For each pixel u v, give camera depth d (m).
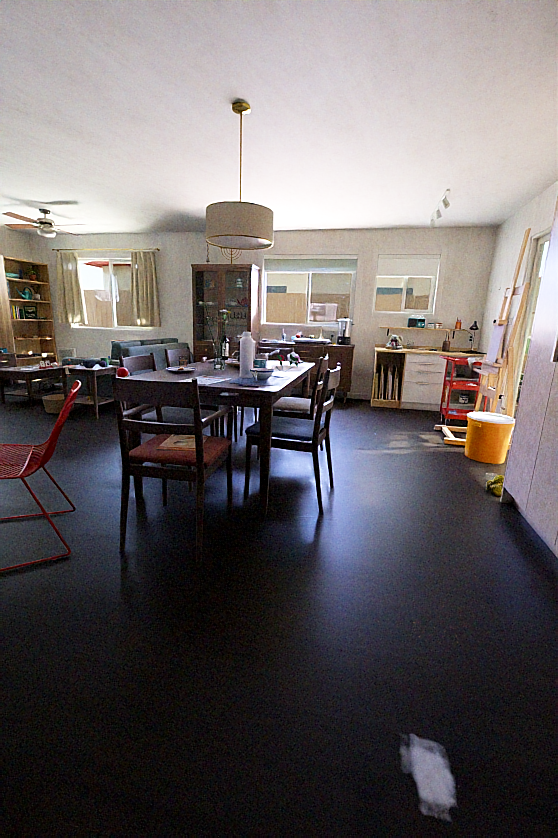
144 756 0.977
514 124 2.529
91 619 1.414
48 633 1.345
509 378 3.474
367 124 2.594
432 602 1.564
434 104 2.336
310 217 4.888
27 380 4.597
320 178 3.577
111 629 1.372
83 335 6.737
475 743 1.035
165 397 1.604
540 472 2.007
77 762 0.959
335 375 2.197
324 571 1.737
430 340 5.496
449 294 5.310
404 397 5.213
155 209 4.775
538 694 1.182
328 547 1.926
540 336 2.142
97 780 0.923
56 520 2.089
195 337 5.846
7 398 5.071
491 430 3.165
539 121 2.482
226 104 2.414
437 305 5.360
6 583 1.587
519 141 2.752
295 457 3.210
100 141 2.983
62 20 1.776
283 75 2.113
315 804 0.892
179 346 5.793
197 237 5.909
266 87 2.226
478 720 1.097
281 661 1.266
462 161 3.111
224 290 5.584
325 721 1.079
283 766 0.966
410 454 3.390
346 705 1.127
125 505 1.811
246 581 1.651
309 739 1.031
